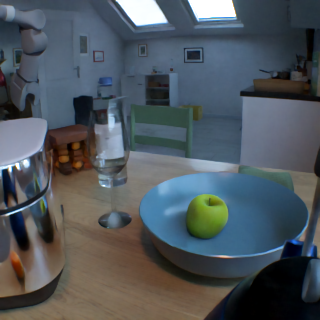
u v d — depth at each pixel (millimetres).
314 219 179
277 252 331
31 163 288
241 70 5026
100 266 424
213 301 349
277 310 121
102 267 422
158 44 5566
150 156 961
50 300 342
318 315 113
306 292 112
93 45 4992
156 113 1438
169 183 550
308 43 3691
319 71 1271
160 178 777
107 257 448
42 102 3996
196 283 386
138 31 5477
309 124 1393
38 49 796
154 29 5331
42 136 360
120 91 6003
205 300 351
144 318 322
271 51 4696
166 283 388
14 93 871
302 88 1411
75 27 4207
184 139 3960
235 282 383
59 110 4271
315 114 1365
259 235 480
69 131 813
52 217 331
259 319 118
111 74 5631
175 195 555
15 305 306
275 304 125
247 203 555
